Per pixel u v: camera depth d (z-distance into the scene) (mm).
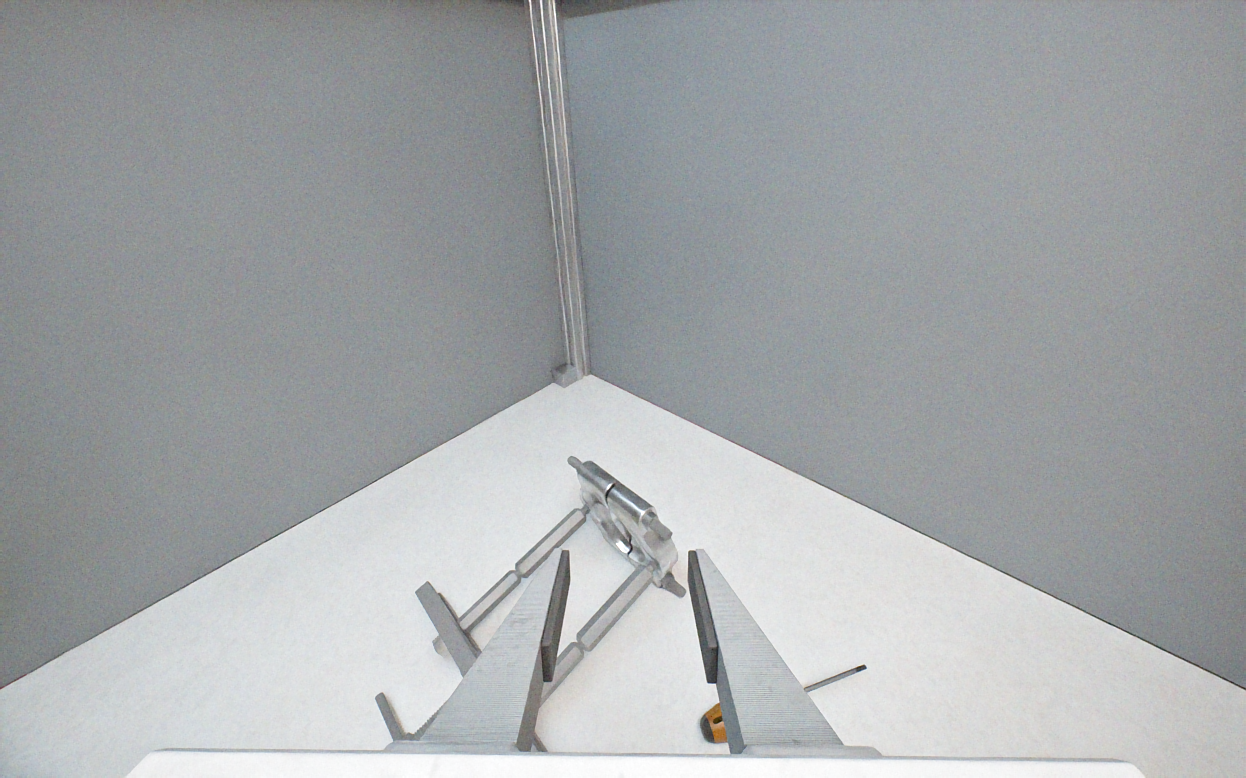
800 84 520
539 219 841
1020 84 404
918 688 486
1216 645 476
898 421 605
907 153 480
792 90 528
